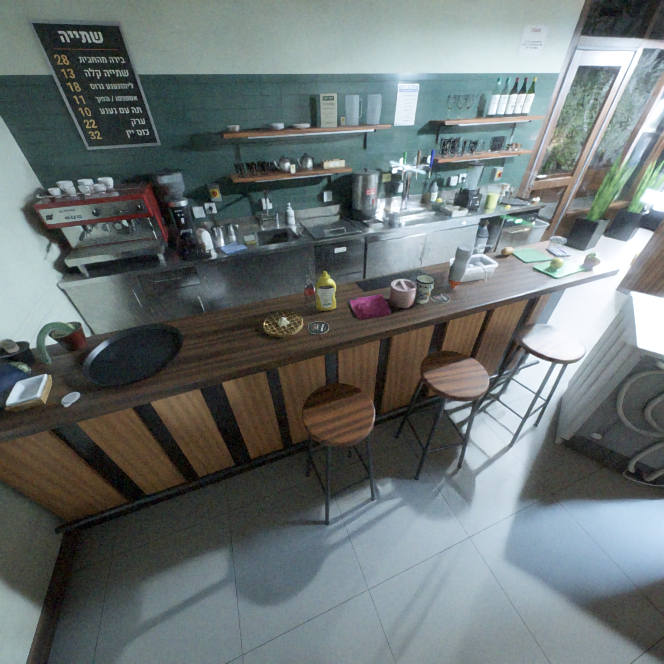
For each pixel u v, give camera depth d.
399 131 2.787
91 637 1.301
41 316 1.774
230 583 1.436
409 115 2.734
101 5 1.761
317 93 2.389
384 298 1.460
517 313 1.871
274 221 2.848
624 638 1.262
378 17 2.247
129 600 1.395
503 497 1.714
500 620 1.314
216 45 2.029
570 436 1.872
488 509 1.667
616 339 1.718
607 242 4.567
